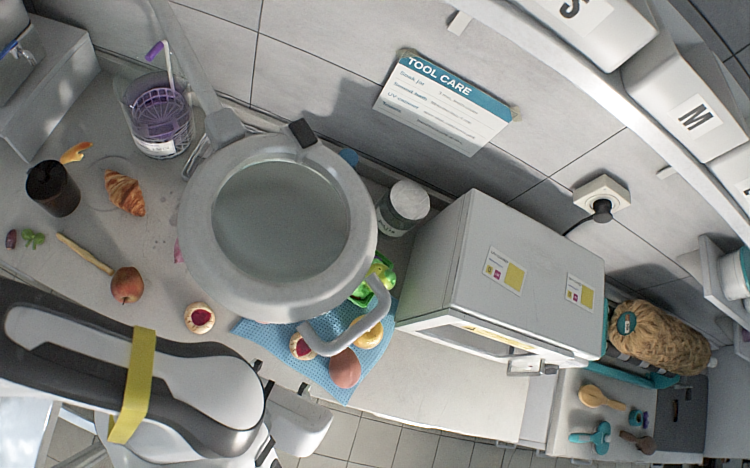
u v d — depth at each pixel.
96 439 1.071
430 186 0.824
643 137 0.290
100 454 0.804
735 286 0.584
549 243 0.651
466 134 0.631
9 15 0.365
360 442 1.447
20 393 0.146
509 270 0.592
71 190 0.539
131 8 0.522
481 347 0.775
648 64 0.241
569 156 0.610
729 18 0.289
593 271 0.677
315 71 0.598
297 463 1.330
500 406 0.768
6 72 0.418
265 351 0.636
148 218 0.628
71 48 0.538
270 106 0.711
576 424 0.864
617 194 0.601
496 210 0.626
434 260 0.659
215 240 0.255
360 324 0.285
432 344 0.758
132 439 0.243
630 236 0.759
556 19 0.234
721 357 1.175
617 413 0.931
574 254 0.669
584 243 0.846
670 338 0.758
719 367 1.166
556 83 0.486
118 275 0.531
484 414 0.748
